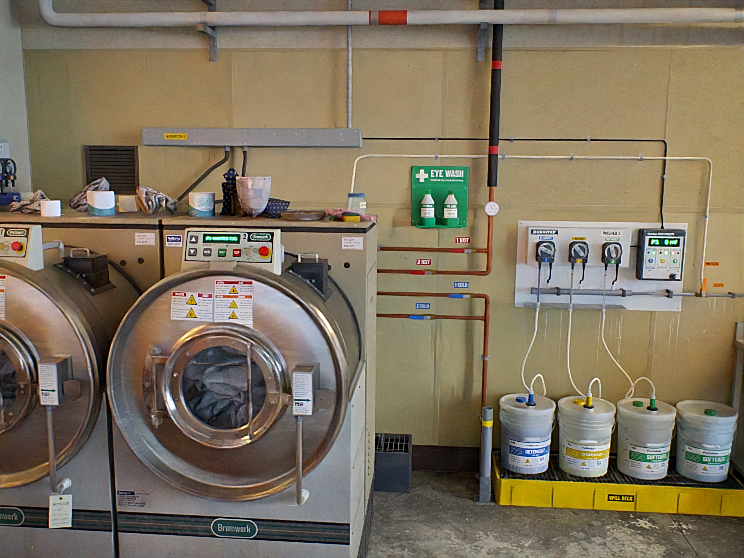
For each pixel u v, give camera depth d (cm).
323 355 244.5
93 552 265.9
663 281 397.5
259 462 251.5
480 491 386.7
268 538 258.5
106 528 263.6
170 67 402.6
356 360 287.7
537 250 388.9
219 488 255.5
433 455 426.1
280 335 242.8
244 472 253.2
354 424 261.7
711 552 339.4
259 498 249.7
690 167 386.9
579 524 365.1
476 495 394.3
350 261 296.0
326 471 252.6
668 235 384.4
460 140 395.2
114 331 271.4
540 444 387.2
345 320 276.5
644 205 392.2
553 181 394.4
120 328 244.1
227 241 247.3
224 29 397.1
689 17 356.6
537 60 384.8
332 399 240.3
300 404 238.2
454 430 422.5
